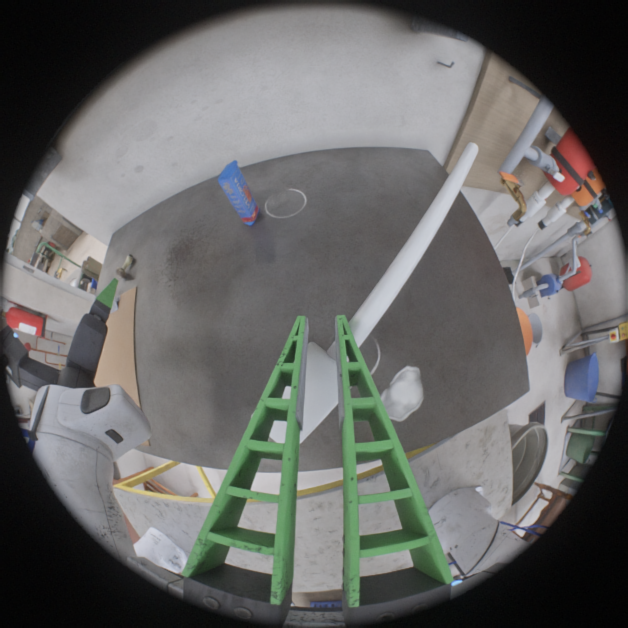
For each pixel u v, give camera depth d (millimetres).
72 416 55
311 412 99
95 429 69
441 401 224
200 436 236
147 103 129
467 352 236
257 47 107
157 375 264
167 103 153
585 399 470
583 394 500
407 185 317
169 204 366
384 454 53
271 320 271
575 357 807
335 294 273
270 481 916
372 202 309
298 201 320
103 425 76
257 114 250
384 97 226
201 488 903
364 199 312
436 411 222
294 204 319
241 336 269
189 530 257
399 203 306
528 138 129
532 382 875
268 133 300
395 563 203
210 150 300
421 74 153
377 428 60
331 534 259
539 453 465
